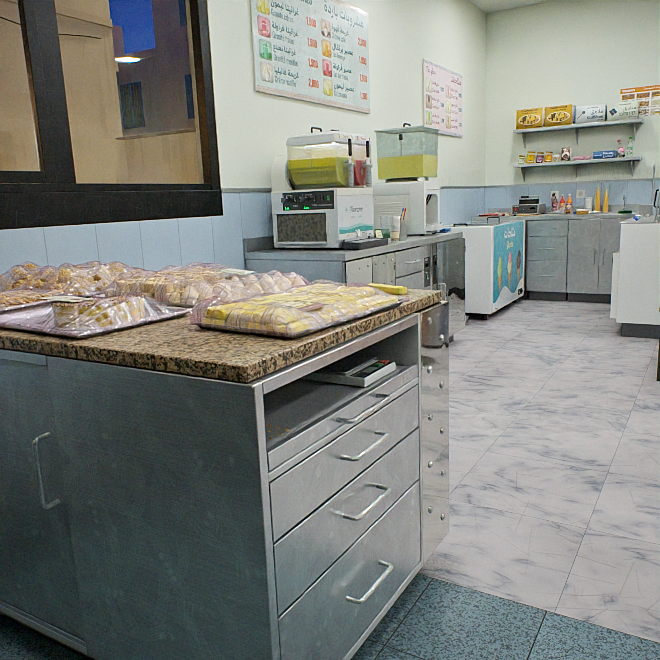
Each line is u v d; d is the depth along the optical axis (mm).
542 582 1849
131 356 1195
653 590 1791
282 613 1184
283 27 3754
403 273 3902
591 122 6369
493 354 4489
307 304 1361
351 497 1382
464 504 2334
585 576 1869
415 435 1671
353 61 4483
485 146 7161
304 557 1230
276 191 3605
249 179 3607
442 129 5998
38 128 2492
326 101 4216
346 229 3518
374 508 1486
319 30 4085
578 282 6342
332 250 3490
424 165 4342
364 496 1436
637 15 6166
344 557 1373
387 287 1778
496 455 2758
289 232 3600
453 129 6243
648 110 6271
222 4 3315
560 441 2882
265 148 3714
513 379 3868
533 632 1641
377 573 1526
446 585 1854
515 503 2325
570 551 2001
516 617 1701
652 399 3399
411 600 1792
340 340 1320
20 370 1404
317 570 1277
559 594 1791
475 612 1729
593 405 3343
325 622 1320
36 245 2500
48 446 1406
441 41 5871
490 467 2640
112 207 2802
